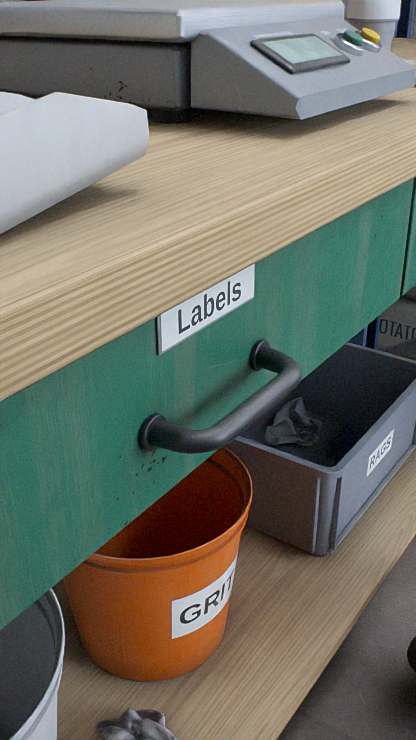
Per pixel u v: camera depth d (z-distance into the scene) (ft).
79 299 0.853
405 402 4.000
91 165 1.036
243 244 1.123
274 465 3.620
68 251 0.924
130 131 1.089
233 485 3.168
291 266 1.597
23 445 1.052
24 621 2.498
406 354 5.295
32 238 0.970
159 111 1.718
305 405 4.931
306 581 3.571
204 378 1.419
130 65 1.674
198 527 3.449
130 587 2.718
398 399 3.988
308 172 1.285
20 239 0.967
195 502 3.411
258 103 1.559
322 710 3.640
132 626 2.850
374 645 3.996
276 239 1.205
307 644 3.232
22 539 1.104
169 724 2.885
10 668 2.645
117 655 2.985
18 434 1.038
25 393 1.028
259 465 3.679
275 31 1.729
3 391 0.792
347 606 3.426
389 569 3.674
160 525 3.522
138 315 0.954
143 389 1.261
